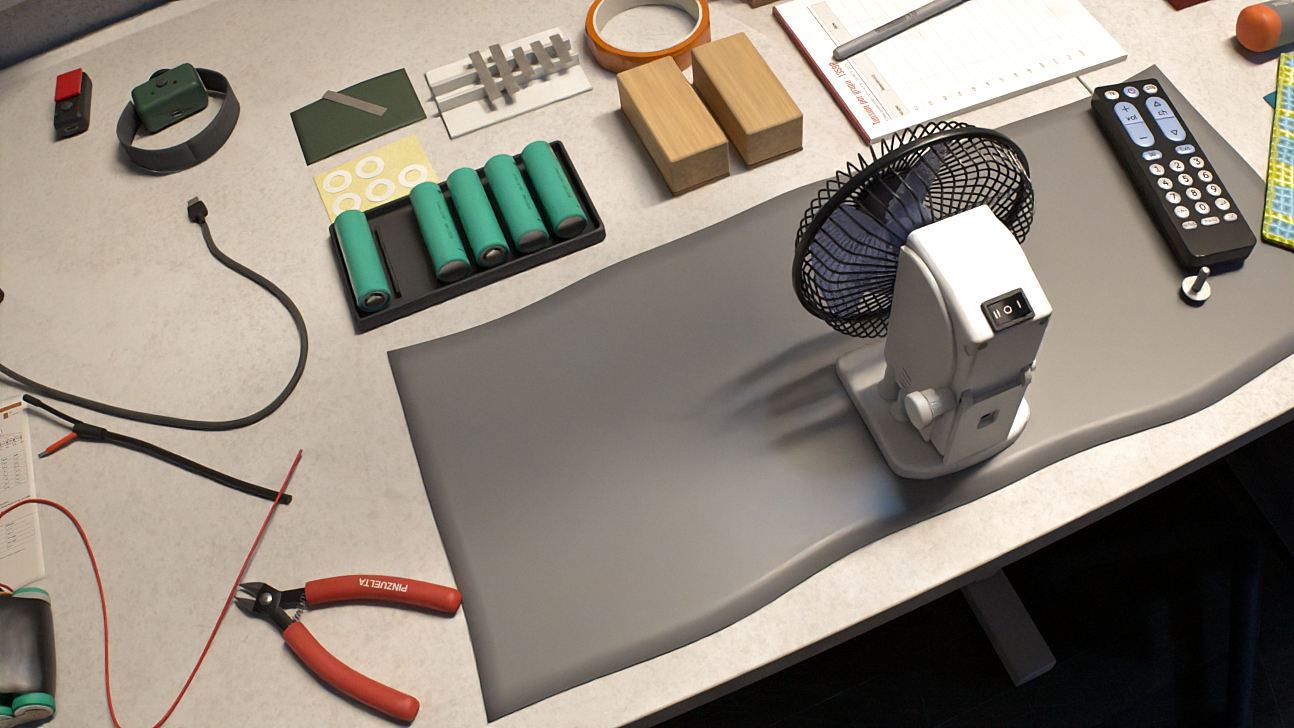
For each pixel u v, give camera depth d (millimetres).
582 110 747
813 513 572
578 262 675
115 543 591
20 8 810
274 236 706
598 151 724
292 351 655
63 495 611
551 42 768
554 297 660
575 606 554
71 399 643
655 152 697
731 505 578
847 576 554
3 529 600
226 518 596
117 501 606
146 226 722
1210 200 642
